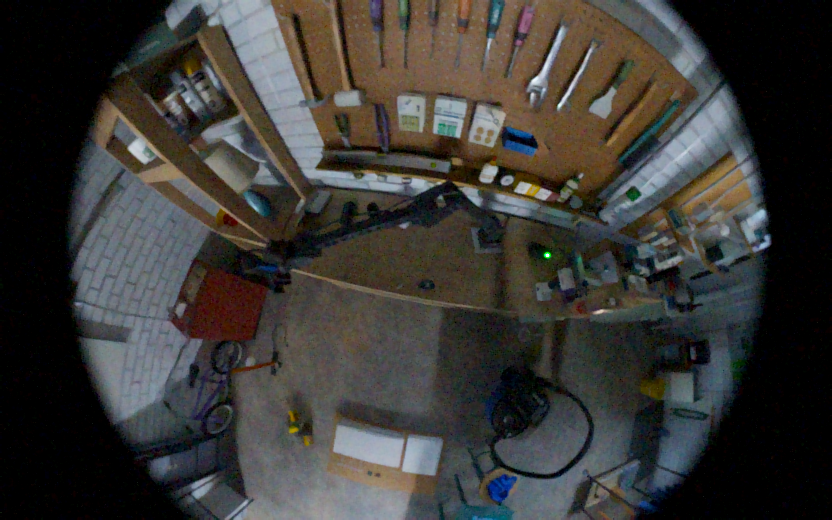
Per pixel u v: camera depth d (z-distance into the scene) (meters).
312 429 1.036
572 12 0.147
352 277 0.777
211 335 0.843
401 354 1.393
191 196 0.818
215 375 0.903
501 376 1.268
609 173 0.500
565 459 0.847
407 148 0.680
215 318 0.897
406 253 0.834
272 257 0.407
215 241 1.119
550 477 0.387
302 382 1.221
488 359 1.375
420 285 0.716
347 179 0.948
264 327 1.399
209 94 0.296
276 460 0.822
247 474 0.659
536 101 0.394
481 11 0.220
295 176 0.861
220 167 0.486
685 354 0.748
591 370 1.245
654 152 0.315
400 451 0.973
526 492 0.736
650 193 0.484
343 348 1.389
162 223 0.613
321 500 0.691
